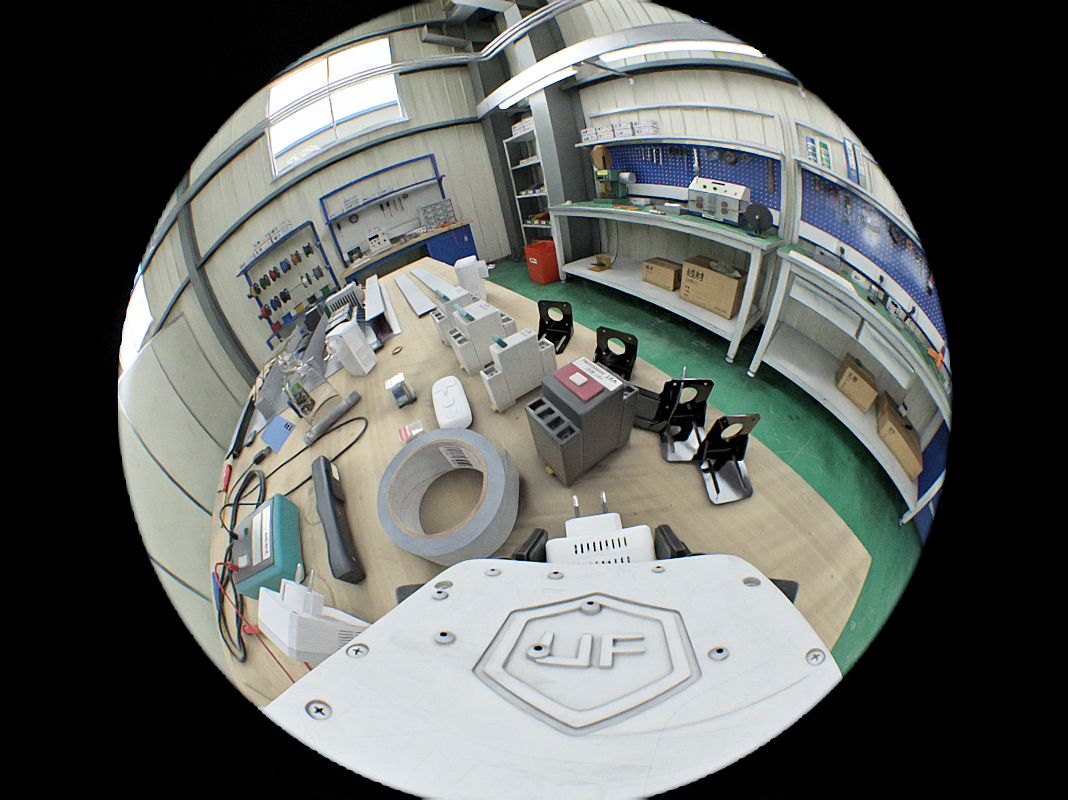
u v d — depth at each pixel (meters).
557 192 2.044
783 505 0.145
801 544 0.114
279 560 0.135
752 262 0.902
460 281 0.447
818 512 0.123
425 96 1.357
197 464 0.901
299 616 0.070
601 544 0.120
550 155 1.748
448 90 1.408
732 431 0.212
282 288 1.931
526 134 1.846
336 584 0.157
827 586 0.070
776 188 0.746
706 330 1.645
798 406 1.029
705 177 1.159
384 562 0.177
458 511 0.209
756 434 1.007
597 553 0.114
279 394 0.427
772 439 0.959
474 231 3.043
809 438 0.877
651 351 1.566
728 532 0.150
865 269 0.421
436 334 0.440
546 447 0.197
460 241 2.417
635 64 0.576
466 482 0.228
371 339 0.492
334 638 0.085
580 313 2.023
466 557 0.159
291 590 0.085
